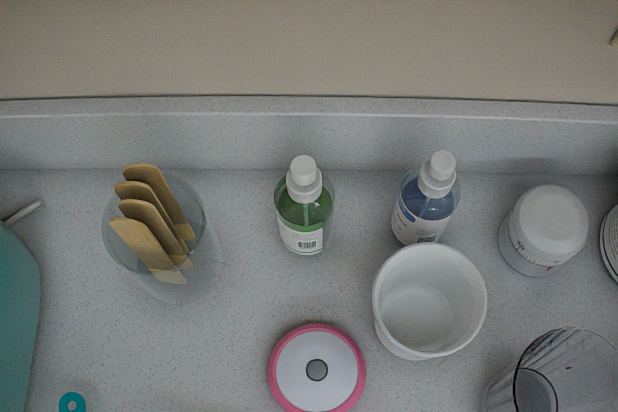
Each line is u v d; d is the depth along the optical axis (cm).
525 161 54.6
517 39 41.4
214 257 54.9
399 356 50.3
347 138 51.5
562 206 49.5
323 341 50.0
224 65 45.3
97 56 44.1
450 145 52.2
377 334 51.0
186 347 52.4
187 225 51.6
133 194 42.0
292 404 50.8
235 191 56.9
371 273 54.3
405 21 40.2
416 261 48.2
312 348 49.7
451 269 47.8
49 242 55.6
